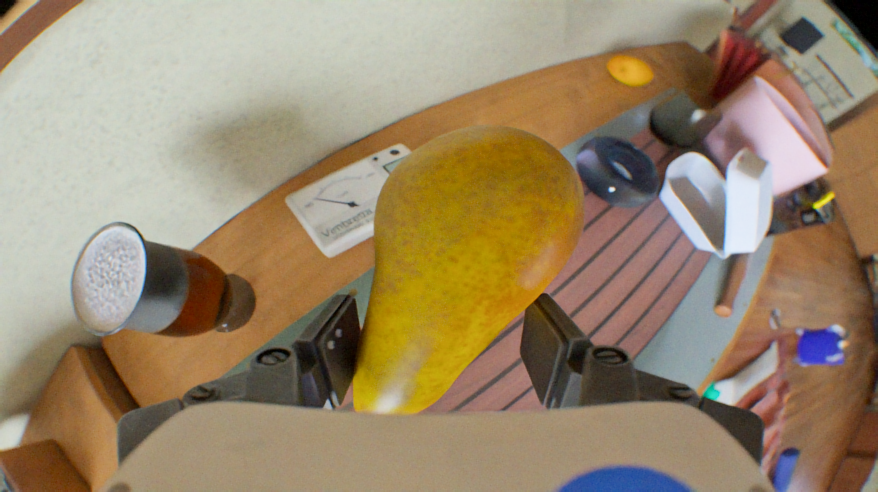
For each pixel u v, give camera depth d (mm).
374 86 247
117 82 85
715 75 328
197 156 190
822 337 945
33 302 136
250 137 214
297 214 267
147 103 116
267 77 166
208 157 200
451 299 85
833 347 820
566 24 271
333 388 86
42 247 120
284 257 287
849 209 1578
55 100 59
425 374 92
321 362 82
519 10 214
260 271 283
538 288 92
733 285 292
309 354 80
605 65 394
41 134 67
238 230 289
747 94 208
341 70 203
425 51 231
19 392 147
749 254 298
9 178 63
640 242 313
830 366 1214
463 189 76
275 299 279
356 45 182
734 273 300
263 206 296
